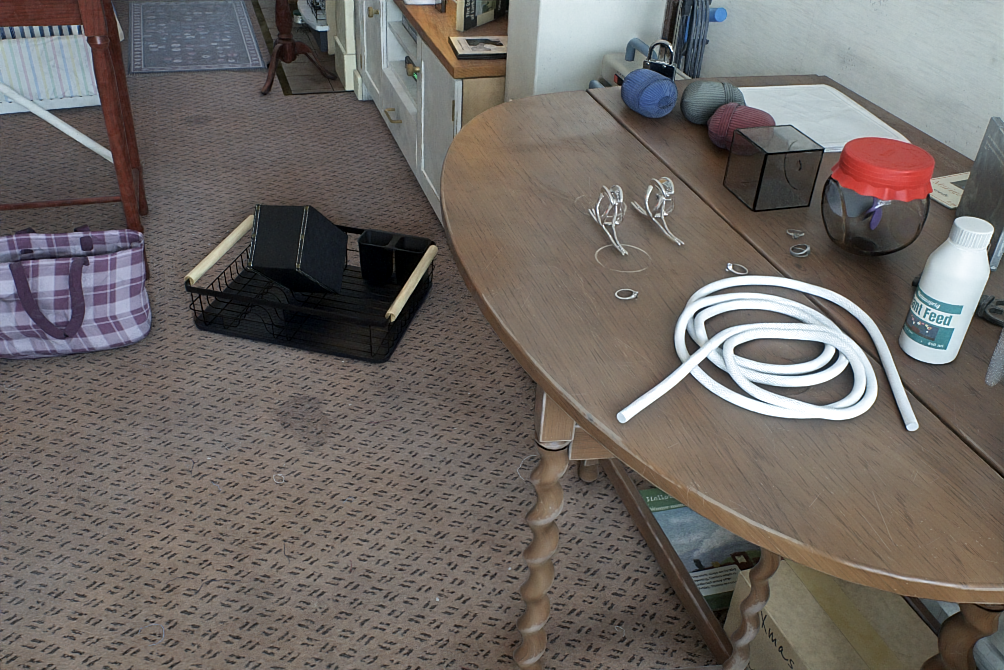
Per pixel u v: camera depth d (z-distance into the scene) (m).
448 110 2.264
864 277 1.014
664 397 0.821
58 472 1.753
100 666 1.418
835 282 1.002
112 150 2.126
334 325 2.193
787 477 0.744
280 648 1.458
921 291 0.863
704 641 1.415
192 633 1.474
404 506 1.724
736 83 1.519
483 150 1.248
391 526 1.681
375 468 1.804
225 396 1.962
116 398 1.939
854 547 0.685
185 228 2.551
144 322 2.082
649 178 1.199
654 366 0.859
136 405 1.924
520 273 0.987
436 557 1.626
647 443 0.770
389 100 2.939
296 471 1.786
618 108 1.400
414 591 1.563
